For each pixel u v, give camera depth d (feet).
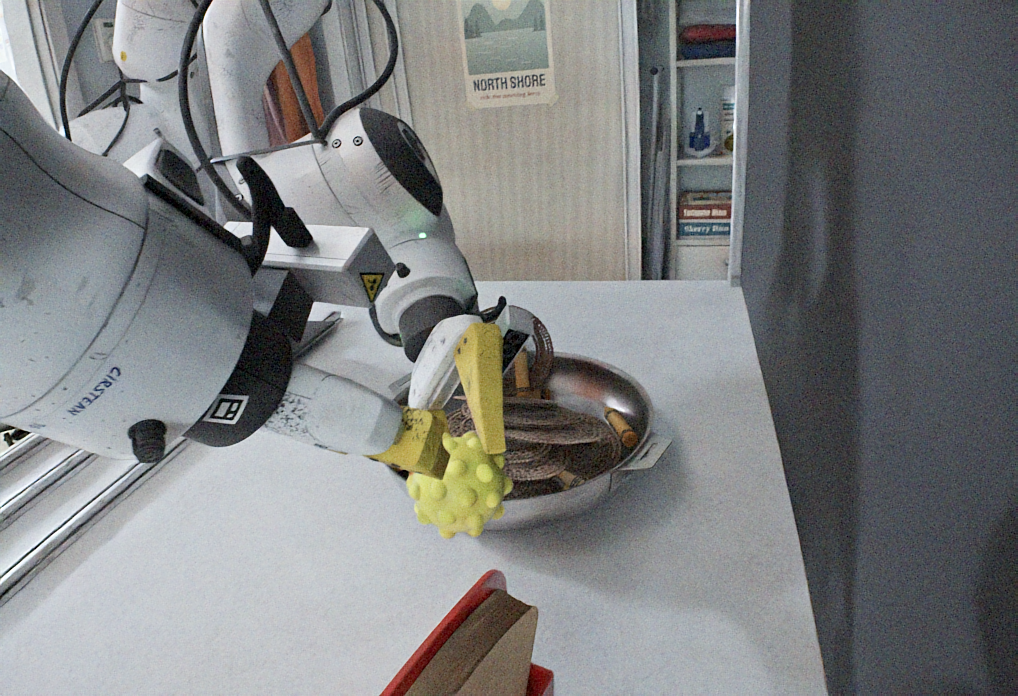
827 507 1.396
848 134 1.258
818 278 1.559
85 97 4.916
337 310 3.808
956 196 0.738
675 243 7.104
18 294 0.450
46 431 0.546
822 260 1.515
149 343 0.547
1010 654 0.551
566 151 6.036
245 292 0.661
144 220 0.547
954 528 0.719
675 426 2.300
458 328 1.469
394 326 1.738
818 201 1.560
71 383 0.506
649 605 1.549
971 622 0.648
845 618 1.181
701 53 6.311
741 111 3.264
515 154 6.184
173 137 2.598
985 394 0.658
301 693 1.376
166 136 2.565
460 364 1.440
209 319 0.603
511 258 6.667
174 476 2.253
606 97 5.728
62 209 0.476
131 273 0.526
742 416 2.322
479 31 5.777
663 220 7.182
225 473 2.252
